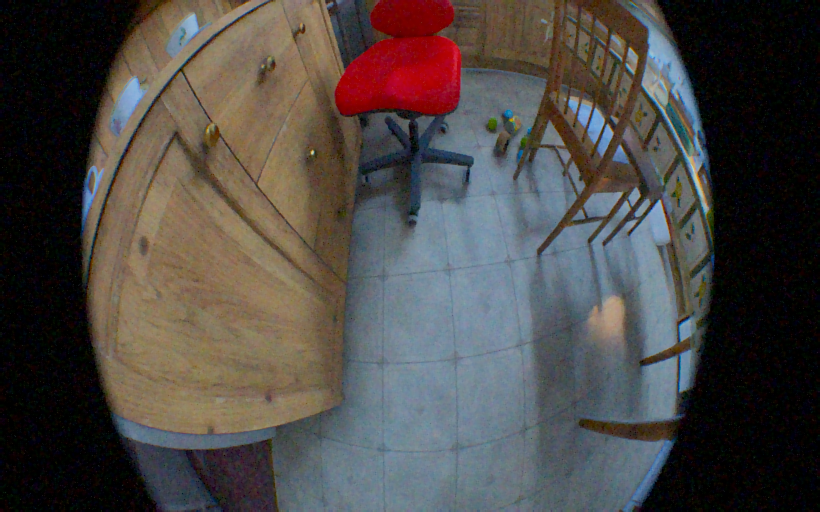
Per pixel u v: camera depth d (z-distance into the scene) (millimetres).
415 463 519
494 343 645
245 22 194
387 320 760
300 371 406
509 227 812
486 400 568
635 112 143
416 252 852
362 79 560
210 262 198
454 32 1160
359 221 970
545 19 811
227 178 236
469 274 770
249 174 293
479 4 929
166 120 87
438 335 703
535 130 651
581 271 640
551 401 483
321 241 595
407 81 506
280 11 293
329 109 678
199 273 173
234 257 254
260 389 267
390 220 939
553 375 523
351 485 497
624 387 308
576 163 439
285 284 401
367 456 551
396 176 1041
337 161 746
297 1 352
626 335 410
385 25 627
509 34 1057
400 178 1031
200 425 104
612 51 150
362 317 782
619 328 449
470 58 1367
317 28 509
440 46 600
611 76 210
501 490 388
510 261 753
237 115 242
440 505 420
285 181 416
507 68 1360
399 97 488
